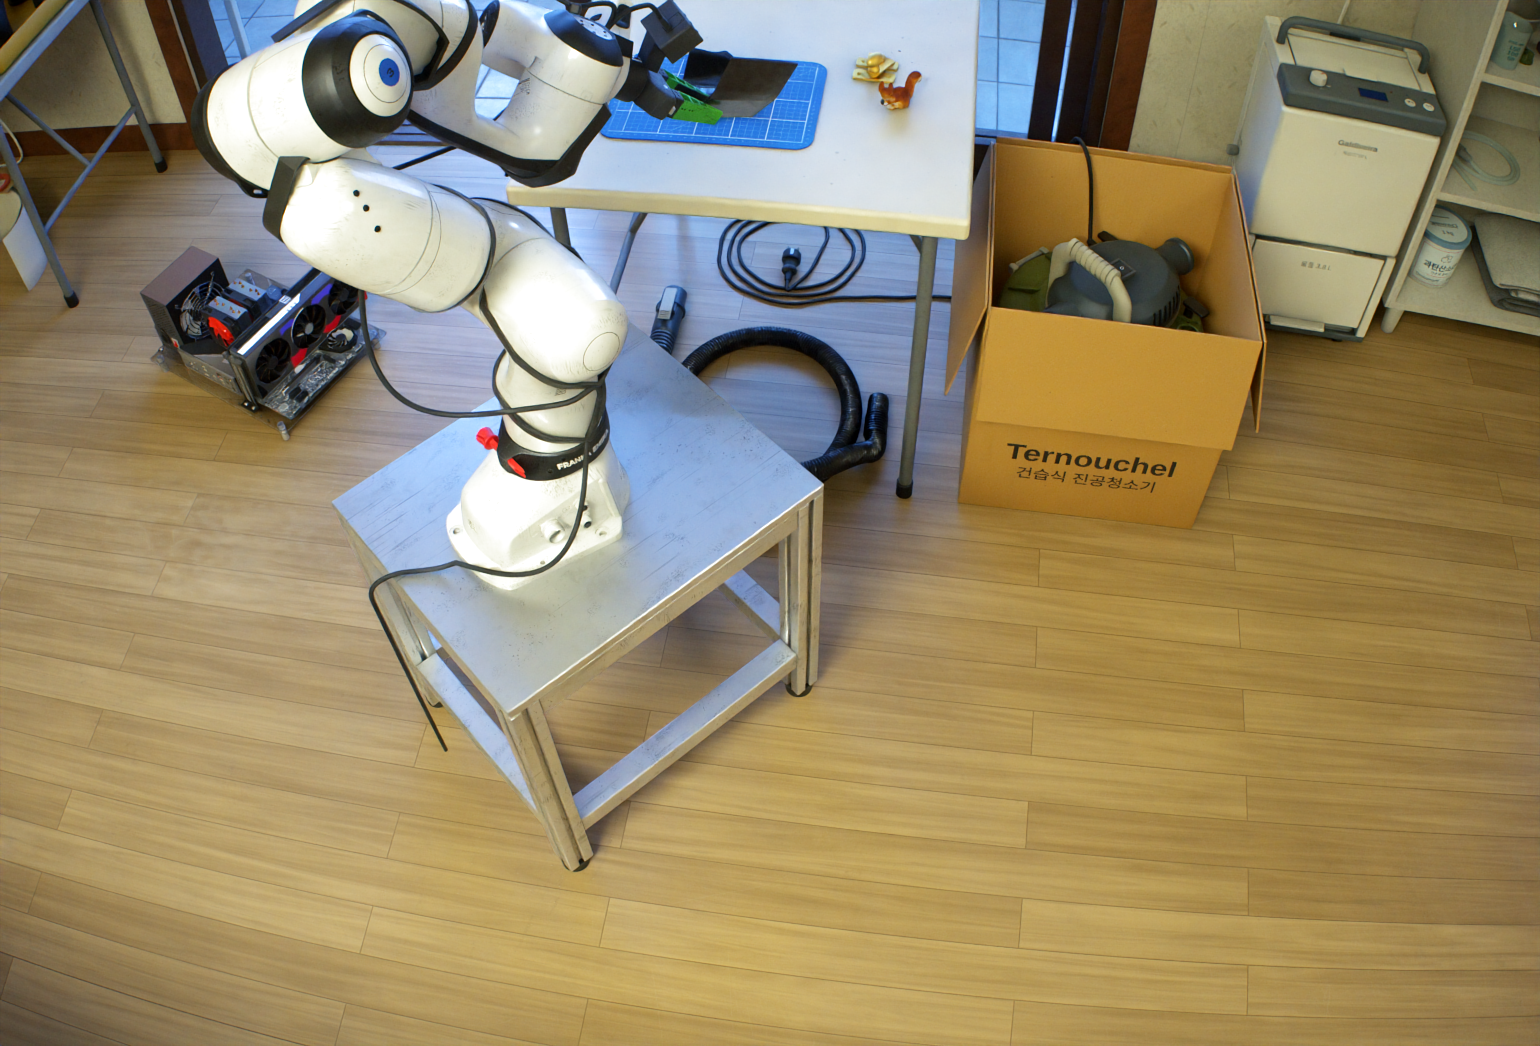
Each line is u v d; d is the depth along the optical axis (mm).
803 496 1515
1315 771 1806
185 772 1857
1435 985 1593
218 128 972
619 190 1651
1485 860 1698
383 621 1512
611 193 1652
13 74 2069
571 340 1173
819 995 1650
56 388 2351
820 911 1720
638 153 1696
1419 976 1604
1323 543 2048
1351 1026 1572
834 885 1741
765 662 1791
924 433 2204
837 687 1923
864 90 1771
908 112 1738
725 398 2262
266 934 1706
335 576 2064
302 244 1001
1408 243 2113
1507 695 1860
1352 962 1628
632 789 1707
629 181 1661
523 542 1434
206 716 1914
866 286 2419
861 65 1804
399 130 2763
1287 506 2094
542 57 1265
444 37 1042
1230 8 2135
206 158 1005
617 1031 1627
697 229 2528
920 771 1838
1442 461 2145
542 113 1283
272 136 952
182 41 2541
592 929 1712
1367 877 1701
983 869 1746
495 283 1204
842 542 2076
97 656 1982
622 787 1685
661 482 1533
